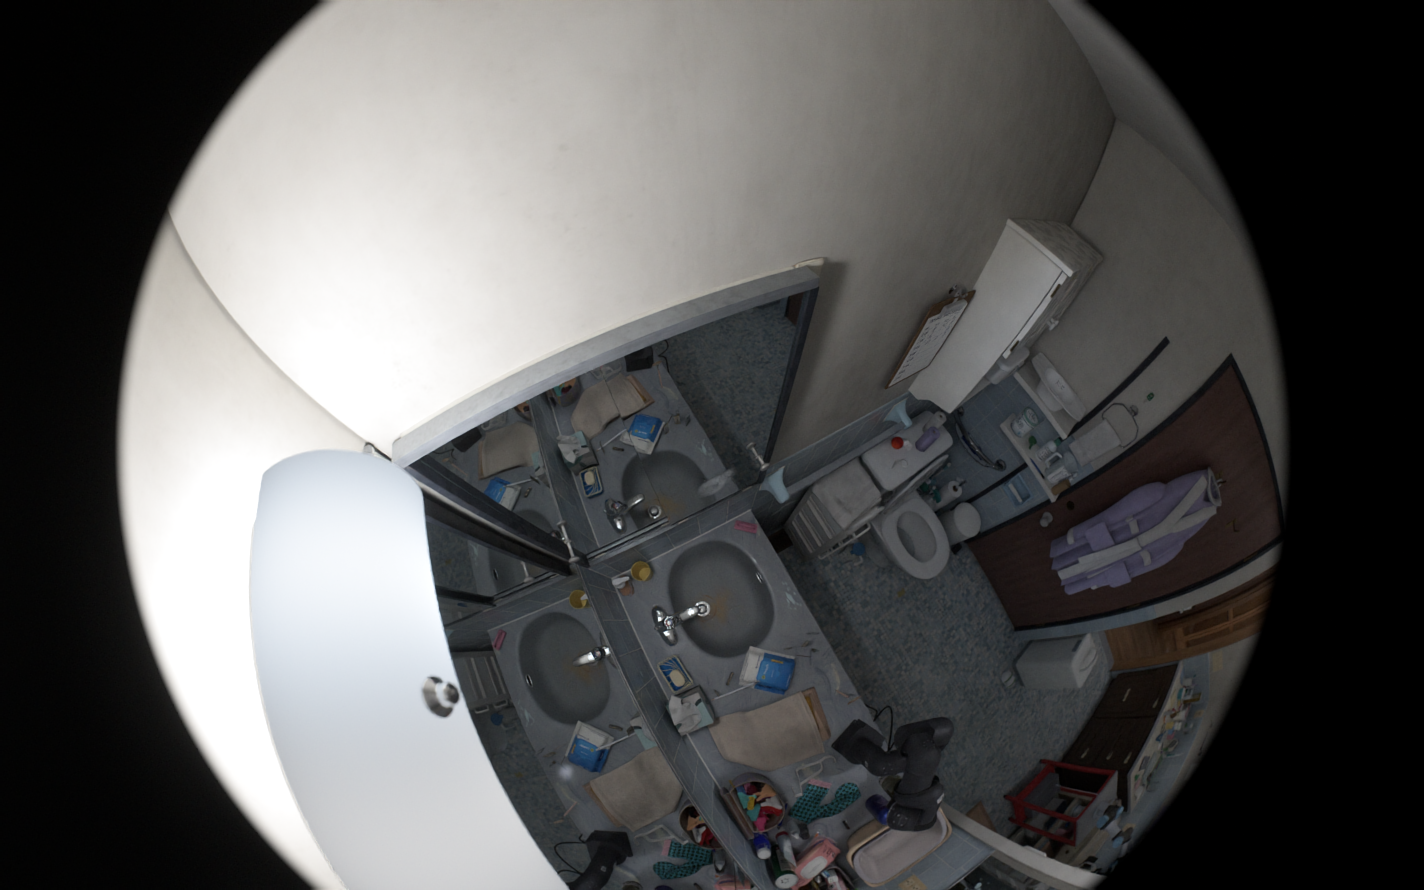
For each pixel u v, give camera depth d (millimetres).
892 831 618
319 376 186
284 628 64
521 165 175
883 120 239
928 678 1528
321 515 107
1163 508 493
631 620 1112
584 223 241
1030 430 1156
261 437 121
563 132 169
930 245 464
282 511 92
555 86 136
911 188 340
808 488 1530
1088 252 487
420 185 143
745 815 705
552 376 317
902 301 580
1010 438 1235
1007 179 367
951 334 817
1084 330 777
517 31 87
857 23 131
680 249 307
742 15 123
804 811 731
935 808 391
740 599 1260
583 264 272
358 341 196
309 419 187
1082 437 902
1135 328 538
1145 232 323
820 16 126
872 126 244
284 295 117
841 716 912
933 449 1375
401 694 94
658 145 209
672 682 1002
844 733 871
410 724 87
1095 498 915
